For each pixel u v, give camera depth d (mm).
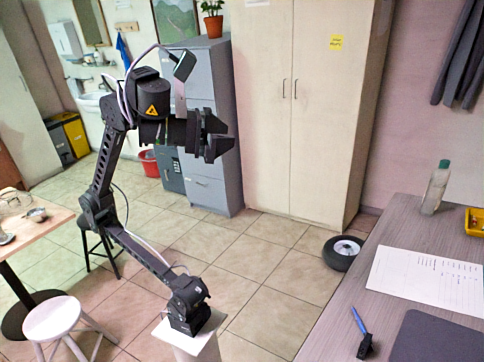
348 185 2337
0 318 2355
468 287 864
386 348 759
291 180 2571
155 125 590
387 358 740
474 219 1047
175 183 3374
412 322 801
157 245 2800
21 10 3809
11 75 3489
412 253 986
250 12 2028
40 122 3863
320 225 2720
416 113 2167
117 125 633
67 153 4364
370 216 2753
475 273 897
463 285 871
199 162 2750
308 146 2321
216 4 2514
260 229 2797
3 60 3393
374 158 2494
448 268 923
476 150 2093
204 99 2364
